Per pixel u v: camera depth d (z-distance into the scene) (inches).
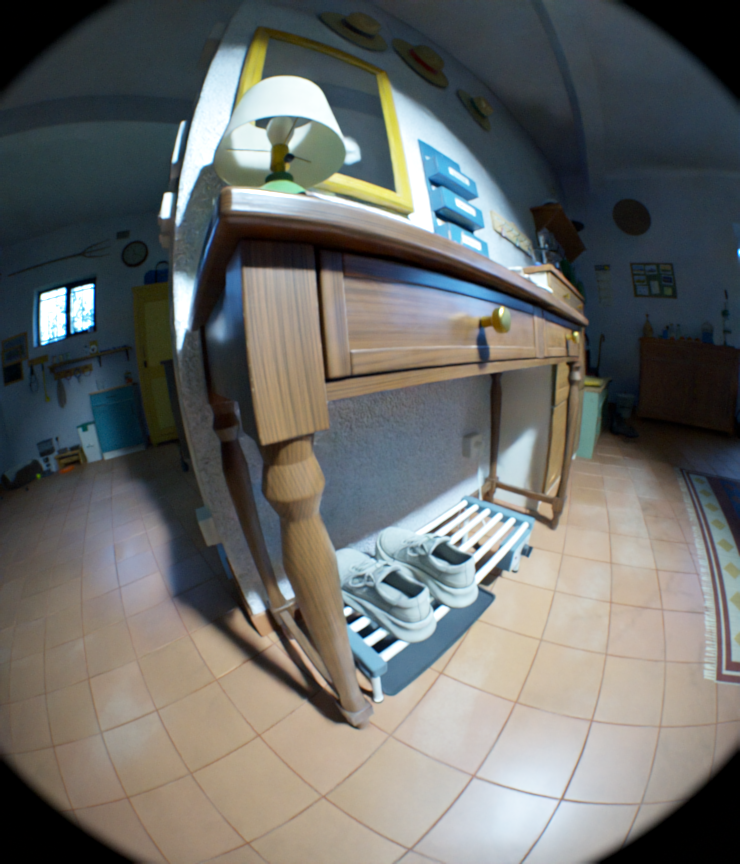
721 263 36.04
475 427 42.82
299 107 8.98
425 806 6.15
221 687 16.80
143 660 17.02
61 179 33.44
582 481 48.71
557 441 41.82
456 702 15.41
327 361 7.63
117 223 80.83
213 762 8.64
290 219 5.32
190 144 12.75
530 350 16.51
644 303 77.27
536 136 59.88
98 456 90.66
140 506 52.71
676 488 34.80
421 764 10.05
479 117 36.02
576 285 64.92
